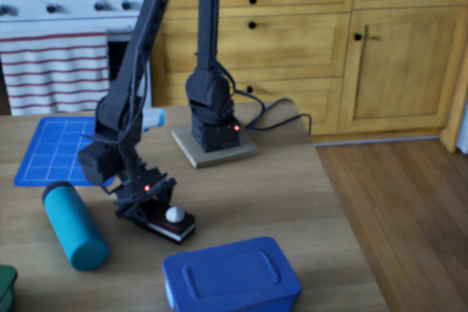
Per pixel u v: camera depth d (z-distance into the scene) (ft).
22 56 8.560
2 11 8.326
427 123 10.568
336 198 4.599
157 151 5.071
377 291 3.846
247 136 5.173
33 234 4.228
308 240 4.219
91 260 3.908
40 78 8.712
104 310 3.690
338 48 9.580
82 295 3.784
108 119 3.953
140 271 3.957
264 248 3.780
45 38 8.437
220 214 4.429
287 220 4.386
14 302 3.673
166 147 5.121
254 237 4.236
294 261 4.051
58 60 8.627
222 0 8.944
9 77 8.676
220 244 4.174
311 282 3.900
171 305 3.508
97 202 4.520
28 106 8.953
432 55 9.906
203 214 4.427
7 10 8.410
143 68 4.014
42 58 8.582
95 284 3.860
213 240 4.205
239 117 5.530
